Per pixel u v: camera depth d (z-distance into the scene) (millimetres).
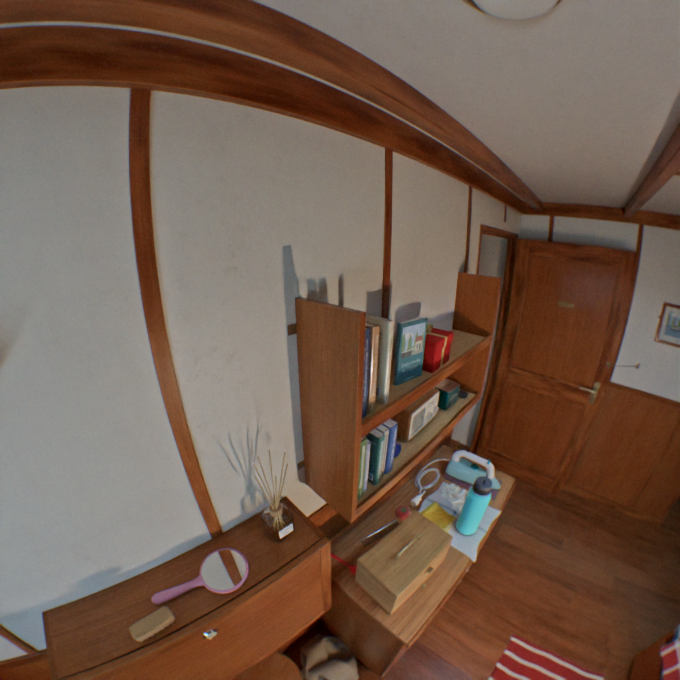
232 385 561
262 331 583
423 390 741
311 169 567
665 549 1035
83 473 378
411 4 260
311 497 829
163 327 439
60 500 349
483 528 977
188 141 392
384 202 749
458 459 1276
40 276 297
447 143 706
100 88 275
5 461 281
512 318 1934
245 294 537
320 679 837
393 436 762
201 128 398
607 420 1591
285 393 663
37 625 285
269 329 593
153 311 422
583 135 561
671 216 1051
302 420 712
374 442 723
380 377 666
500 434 2167
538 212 1711
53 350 327
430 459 1416
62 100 246
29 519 307
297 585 576
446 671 850
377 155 689
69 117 262
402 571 718
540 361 1834
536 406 1903
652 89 260
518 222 1786
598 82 319
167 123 360
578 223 1538
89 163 304
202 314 487
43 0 107
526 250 1751
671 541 1063
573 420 1694
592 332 1523
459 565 838
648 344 1323
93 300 357
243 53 378
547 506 1754
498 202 1405
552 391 1789
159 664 329
